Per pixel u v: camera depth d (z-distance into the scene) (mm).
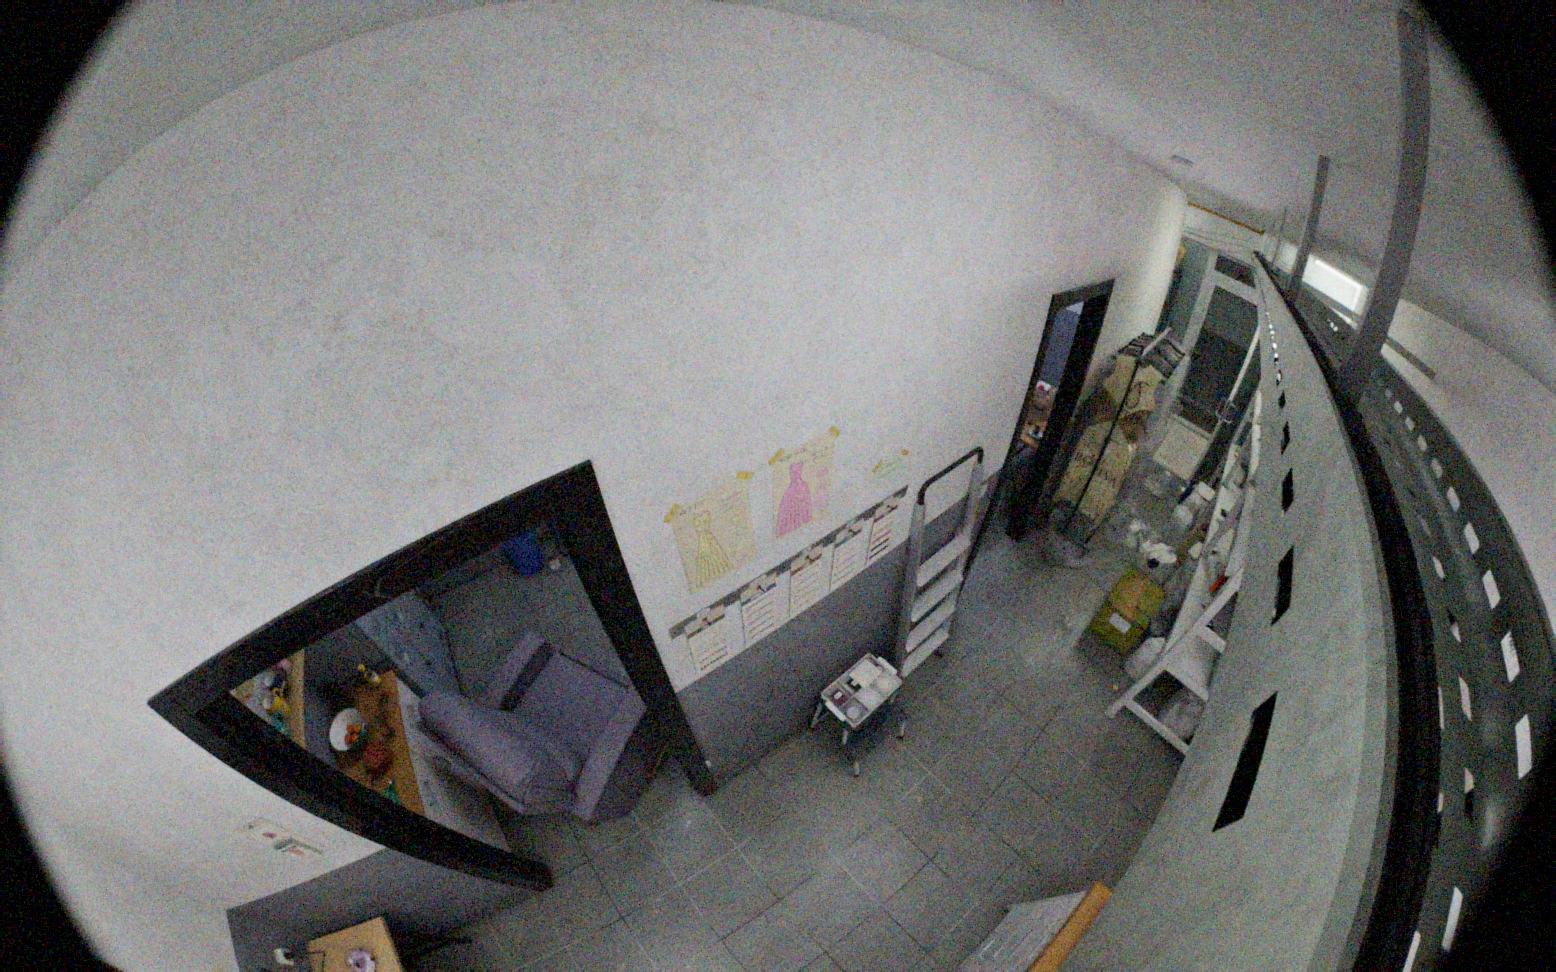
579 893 1733
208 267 260
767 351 947
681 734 1593
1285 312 186
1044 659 2702
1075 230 1555
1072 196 1405
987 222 1167
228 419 364
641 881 1816
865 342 1121
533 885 1612
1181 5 191
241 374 358
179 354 272
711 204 694
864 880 1822
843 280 966
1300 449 86
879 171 852
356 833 799
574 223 582
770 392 1015
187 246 222
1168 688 2390
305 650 1377
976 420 1785
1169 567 2944
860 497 1501
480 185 468
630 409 820
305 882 723
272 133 239
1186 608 2167
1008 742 2313
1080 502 3162
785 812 2115
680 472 975
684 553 1113
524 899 1661
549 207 546
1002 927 1418
